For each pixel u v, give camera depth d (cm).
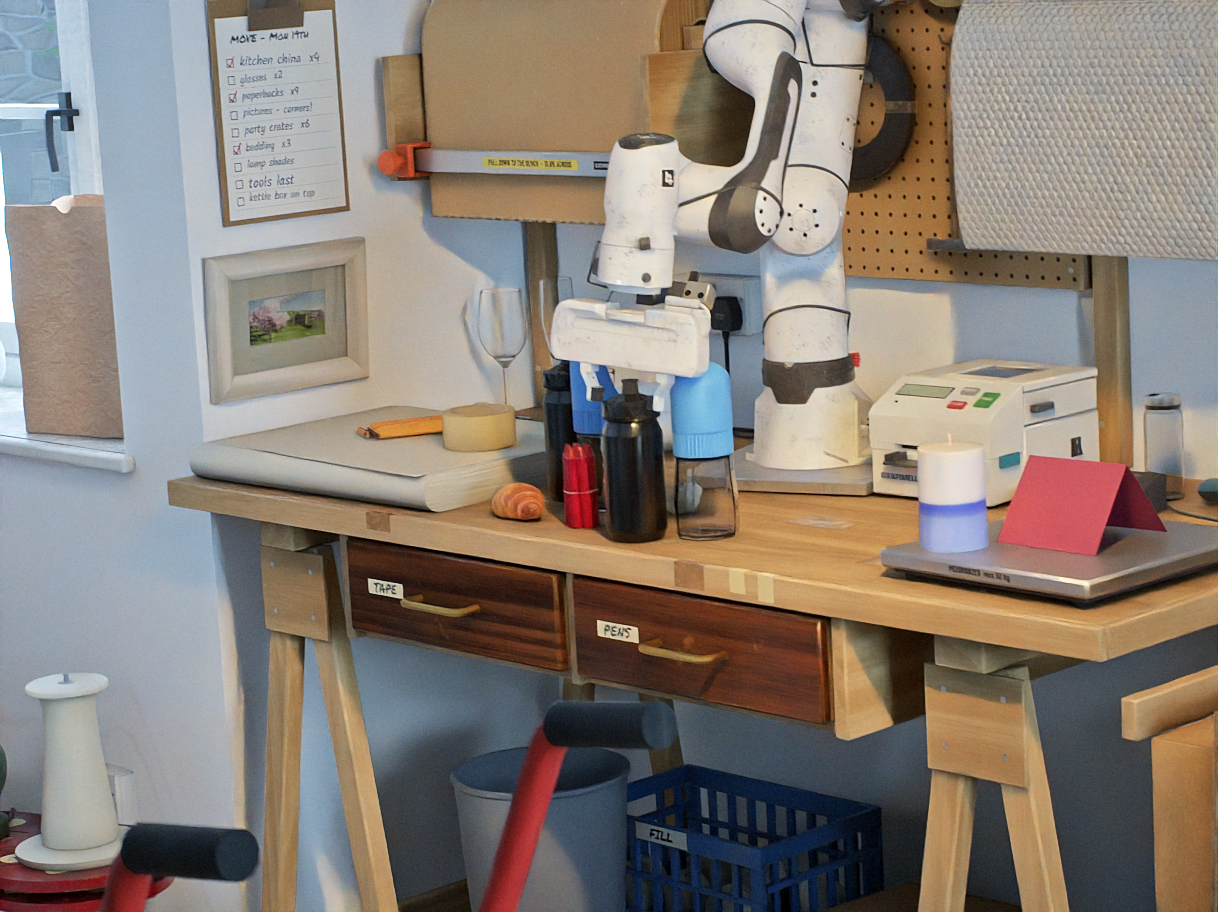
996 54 362.9
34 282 471.8
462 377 472.2
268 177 441.5
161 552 451.9
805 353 401.1
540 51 432.9
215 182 437.0
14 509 479.4
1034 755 333.8
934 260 416.0
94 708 445.9
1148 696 319.8
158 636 456.0
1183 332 392.2
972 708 336.3
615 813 414.8
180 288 437.8
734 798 449.3
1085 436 391.3
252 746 450.4
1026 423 382.2
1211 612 328.8
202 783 453.8
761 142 367.4
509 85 438.7
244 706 448.7
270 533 421.4
